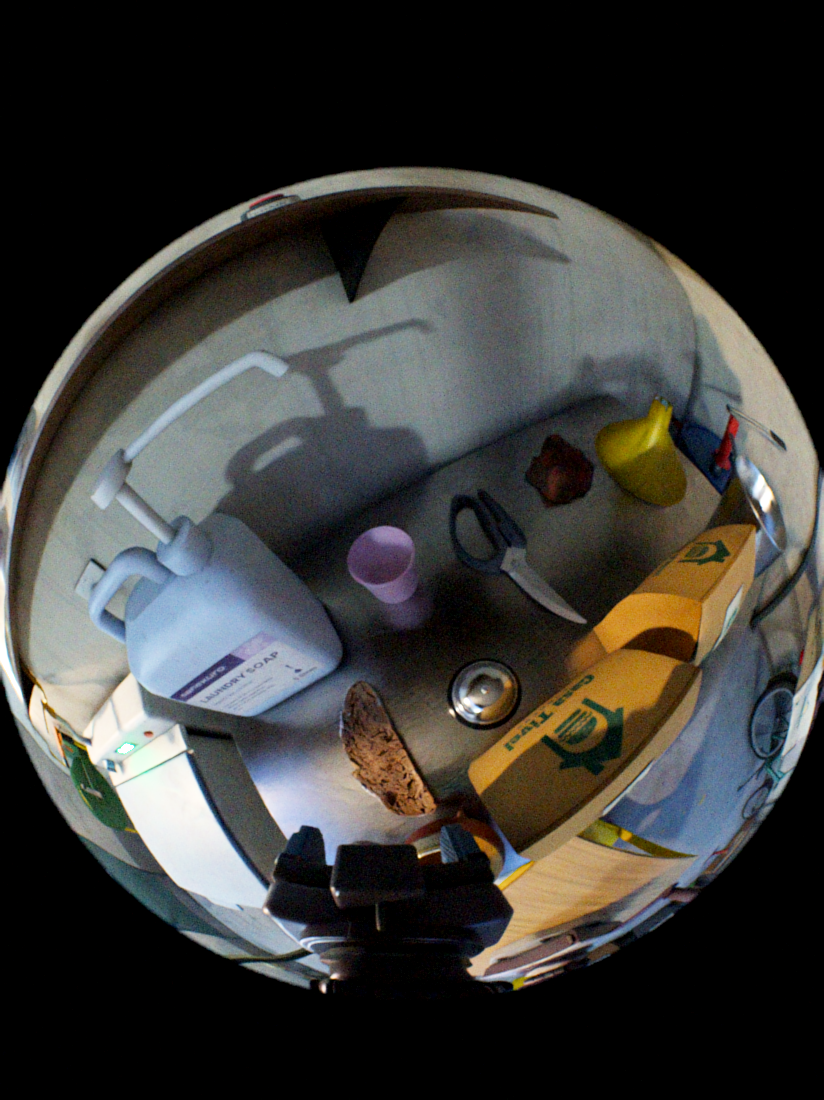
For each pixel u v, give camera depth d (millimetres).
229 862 304
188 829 333
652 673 186
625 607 288
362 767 340
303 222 66
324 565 476
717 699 880
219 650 242
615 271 221
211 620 220
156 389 194
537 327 366
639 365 534
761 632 883
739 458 248
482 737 347
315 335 261
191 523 208
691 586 193
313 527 500
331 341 278
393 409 403
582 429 512
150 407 205
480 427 511
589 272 246
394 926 51
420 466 519
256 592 242
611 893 203
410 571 380
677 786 775
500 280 268
